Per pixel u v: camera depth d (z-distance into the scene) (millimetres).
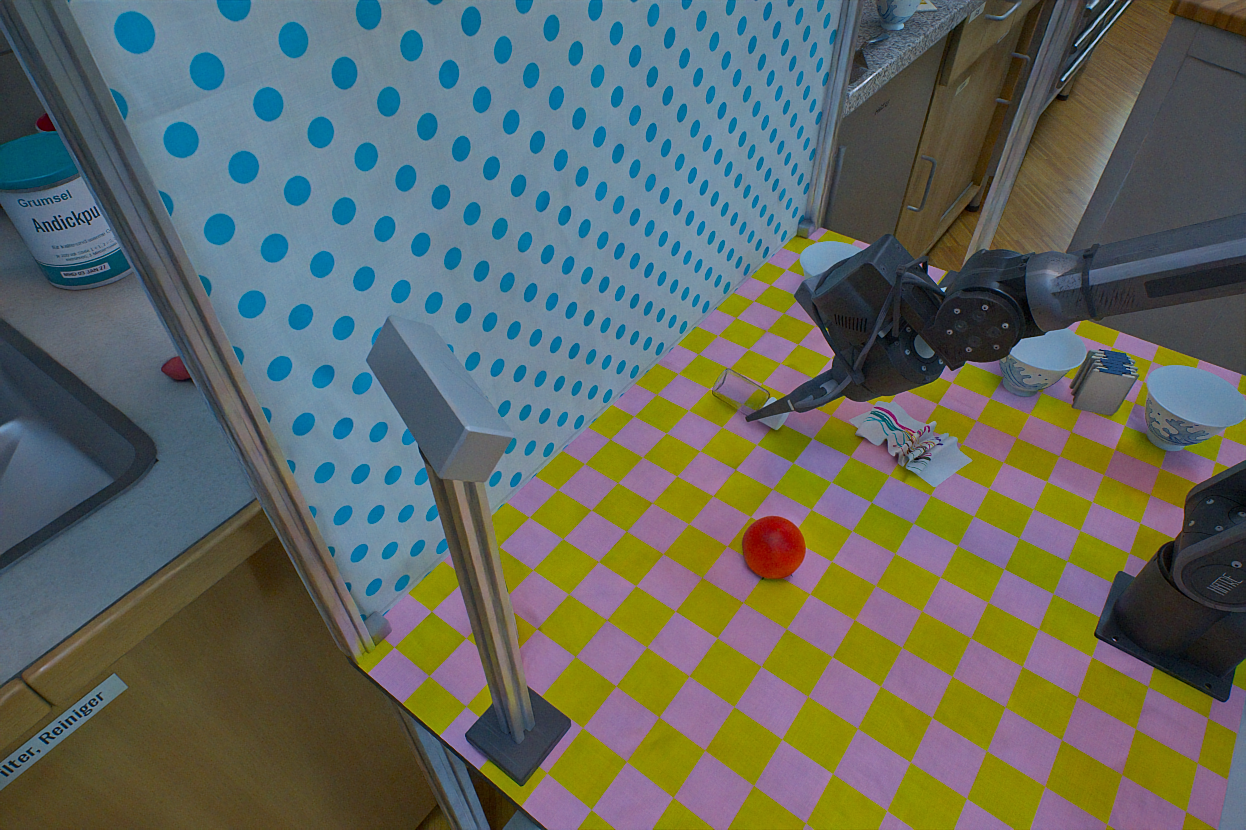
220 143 397
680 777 593
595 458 822
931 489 786
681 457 821
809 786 587
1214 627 612
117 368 724
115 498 613
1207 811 570
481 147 545
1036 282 526
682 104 730
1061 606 691
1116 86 3261
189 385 706
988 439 833
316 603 614
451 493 385
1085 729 614
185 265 389
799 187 1052
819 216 1113
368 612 673
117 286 815
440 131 509
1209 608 596
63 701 535
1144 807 573
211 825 781
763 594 704
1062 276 517
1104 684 639
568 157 627
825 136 1028
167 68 362
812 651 664
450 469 323
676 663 658
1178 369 815
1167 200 1543
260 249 441
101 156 338
